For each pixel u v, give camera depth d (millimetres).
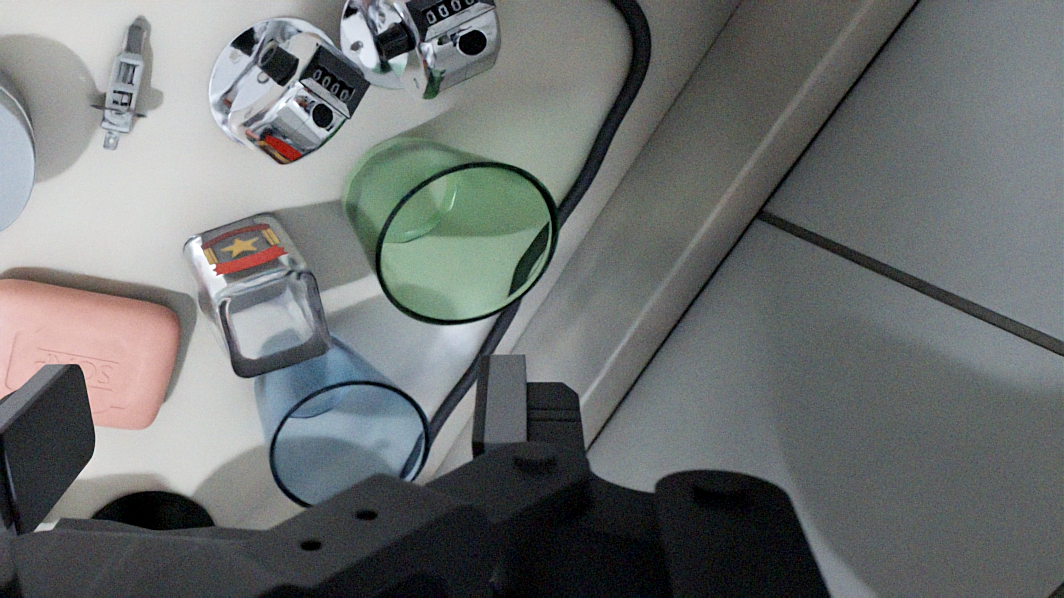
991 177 322
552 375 444
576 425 150
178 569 109
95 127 419
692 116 415
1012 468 294
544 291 463
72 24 401
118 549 131
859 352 342
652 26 414
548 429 150
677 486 122
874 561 320
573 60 418
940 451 312
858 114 368
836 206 365
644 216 422
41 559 133
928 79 350
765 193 388
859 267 350
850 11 364
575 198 438
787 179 386
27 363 436
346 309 462
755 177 385
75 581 126
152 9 400
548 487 126
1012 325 306
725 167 392
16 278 447
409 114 424
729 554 108
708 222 392
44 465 190
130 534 135
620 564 124
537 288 462
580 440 146
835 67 369
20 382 440
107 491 500
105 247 443
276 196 437
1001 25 334
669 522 115
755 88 391
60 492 196
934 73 348
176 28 403
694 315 405
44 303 427
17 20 399
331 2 403
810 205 374
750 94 392
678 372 404
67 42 404
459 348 474
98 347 434
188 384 476
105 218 437
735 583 104
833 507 335
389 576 112
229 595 103
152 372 440
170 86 413
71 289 438
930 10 357
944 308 322
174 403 480
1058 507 283
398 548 112
